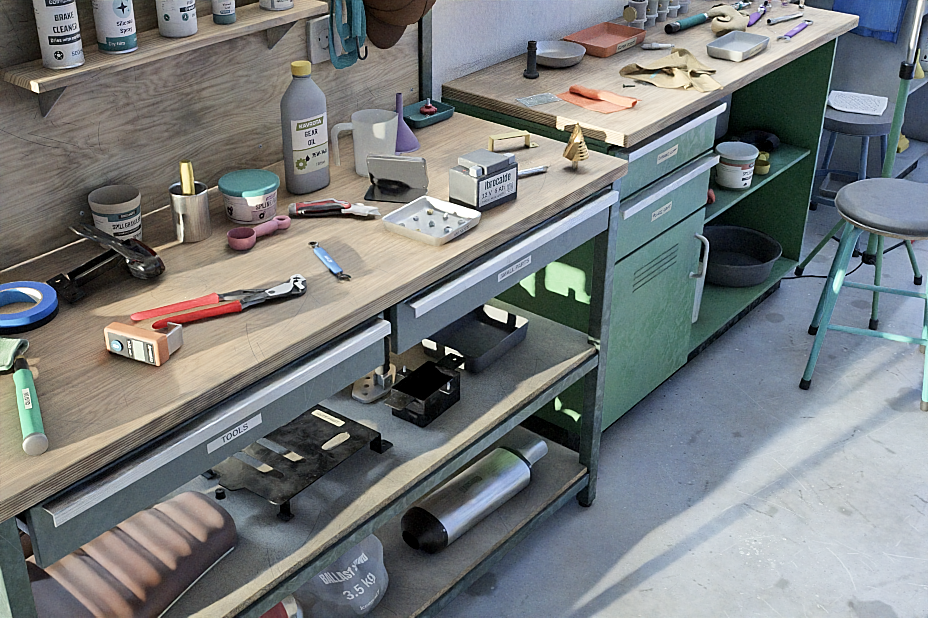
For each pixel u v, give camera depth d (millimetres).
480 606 2423
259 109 2185
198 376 1598
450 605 2425
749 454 2898
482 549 2399
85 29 1839
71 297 1767
